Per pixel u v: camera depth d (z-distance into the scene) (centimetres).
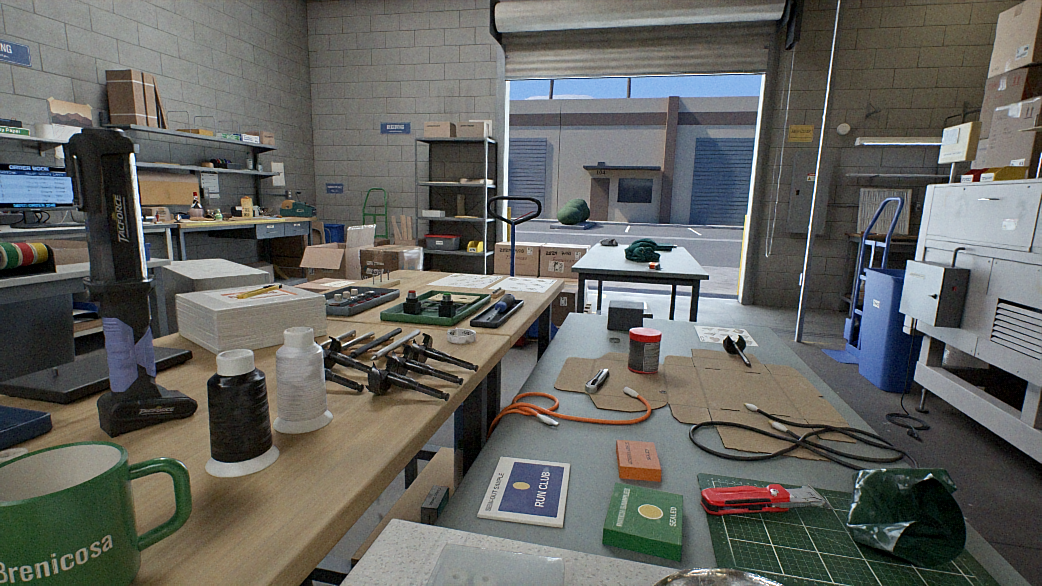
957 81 521.5
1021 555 176.0
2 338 194.9
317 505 46.6
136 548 37.2
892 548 56.3
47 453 36.9
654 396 105.6
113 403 57.9
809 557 58.5
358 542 173.5
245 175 582.0
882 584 54.6
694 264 319.0
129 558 36.2
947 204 267.2
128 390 59.2
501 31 587.8
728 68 561.7
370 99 667.2
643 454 77.8
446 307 118.0
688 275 277.1
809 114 556.6
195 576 37.7
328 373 74.0
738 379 117.2
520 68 611.6
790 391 110.5
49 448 37.0
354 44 659.3
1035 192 207.6
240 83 566.0
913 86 530.8
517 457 79.8
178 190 469.5
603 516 65.5
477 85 632.5
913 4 518.8
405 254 394.9
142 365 59.9
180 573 37.9
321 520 44.5
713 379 116.7
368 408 68.0
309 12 665.5
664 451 83.0
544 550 47.3
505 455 80.4
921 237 289.7
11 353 198.4
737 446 84.8
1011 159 292.6
